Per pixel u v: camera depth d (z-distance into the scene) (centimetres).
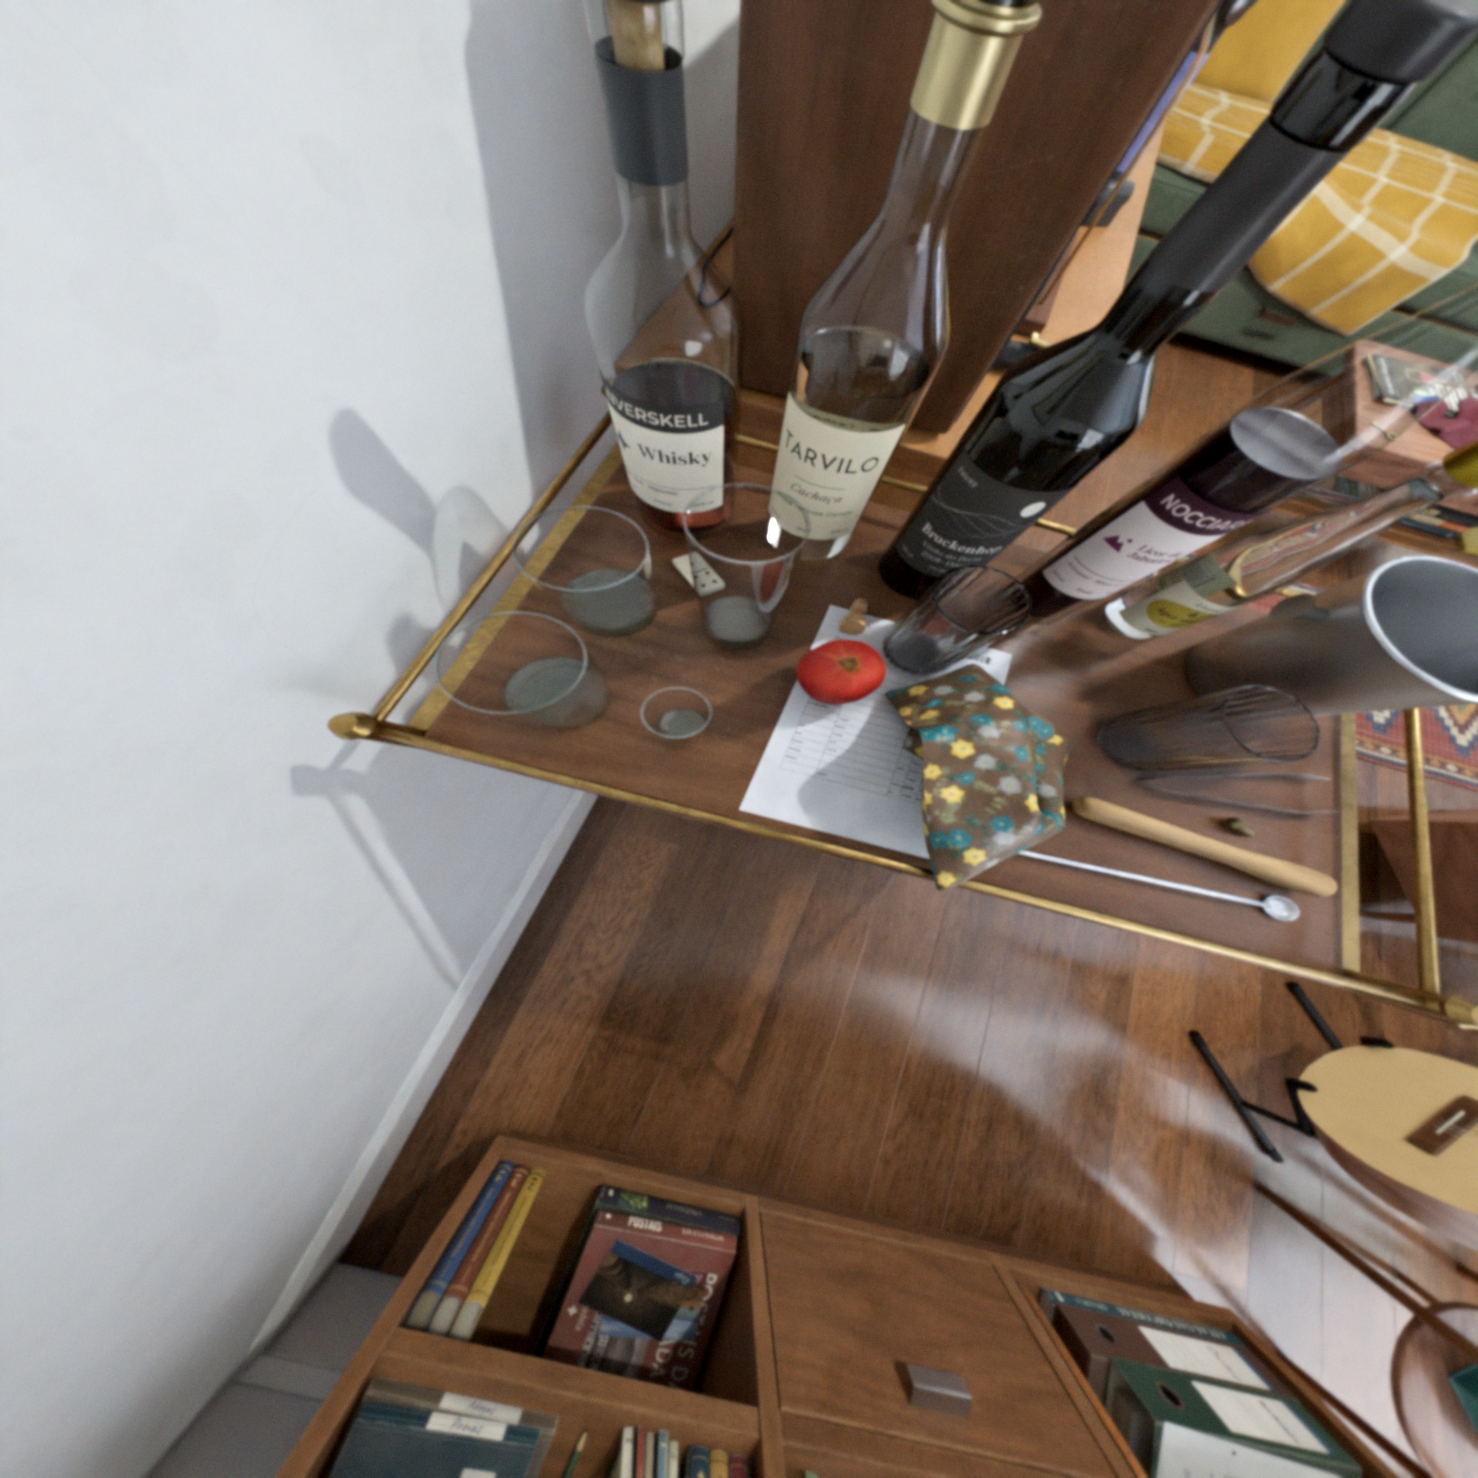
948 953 102.8
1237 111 135.1
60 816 20.7
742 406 44.3
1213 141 129.8
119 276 16.0
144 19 14.4
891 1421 54.2
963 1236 87.5
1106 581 31.6
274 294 19.8
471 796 54.3
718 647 35.7
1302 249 141.4
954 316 34.1
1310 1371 87.0
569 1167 77.4
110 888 23.8
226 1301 52.2
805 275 33.4
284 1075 44.1
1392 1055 90.7
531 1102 86.9
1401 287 145.3
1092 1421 59.5
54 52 13.3
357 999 50.3
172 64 15.2
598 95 30.1
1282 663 32.2
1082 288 54.9
